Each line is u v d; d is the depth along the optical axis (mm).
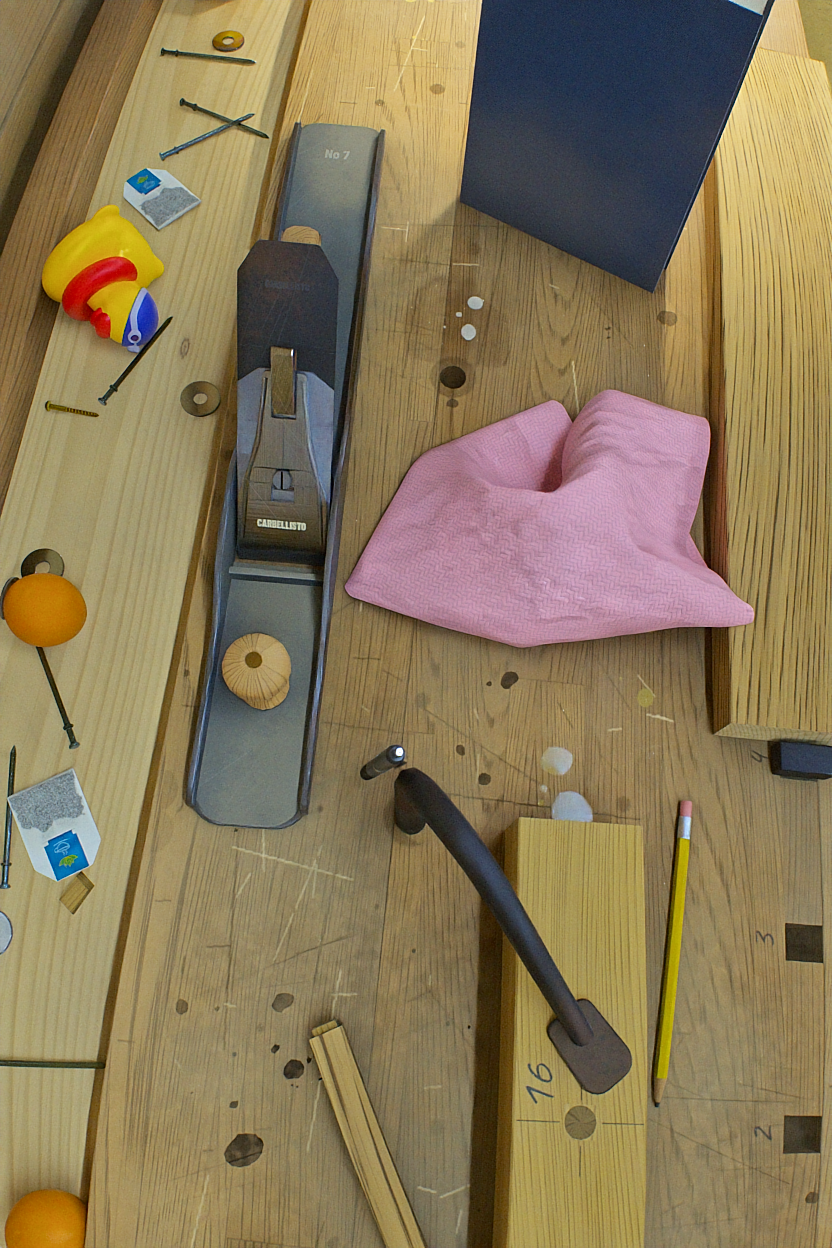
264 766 573
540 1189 456
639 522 596
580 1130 467
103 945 575
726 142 726
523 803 580
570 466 585
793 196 712
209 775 570
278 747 578
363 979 541
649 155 608
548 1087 473
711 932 560
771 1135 523
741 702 574
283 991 537
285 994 536
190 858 559
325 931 549
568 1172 460
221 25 843
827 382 655
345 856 563
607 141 615
